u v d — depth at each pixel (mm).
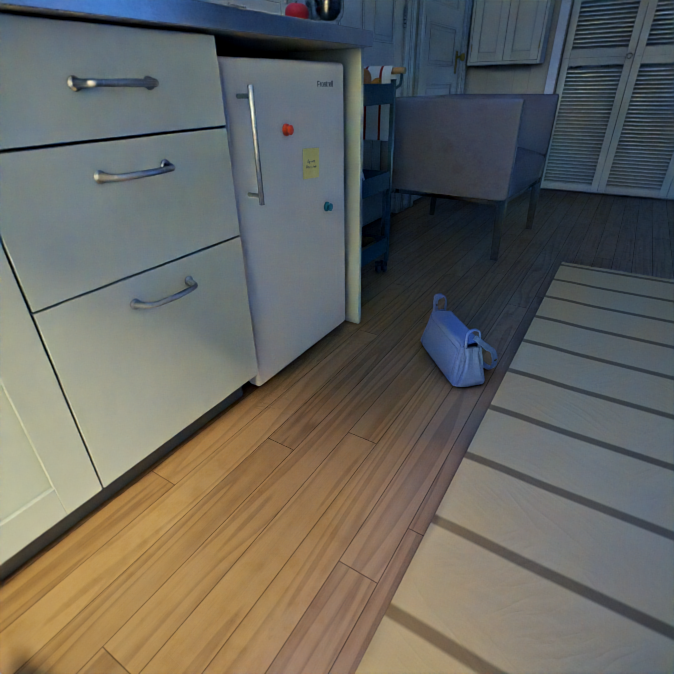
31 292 654
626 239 2466
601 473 995
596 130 3281
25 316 656
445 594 761
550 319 1634
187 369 964
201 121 831
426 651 685
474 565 807
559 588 771
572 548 836
